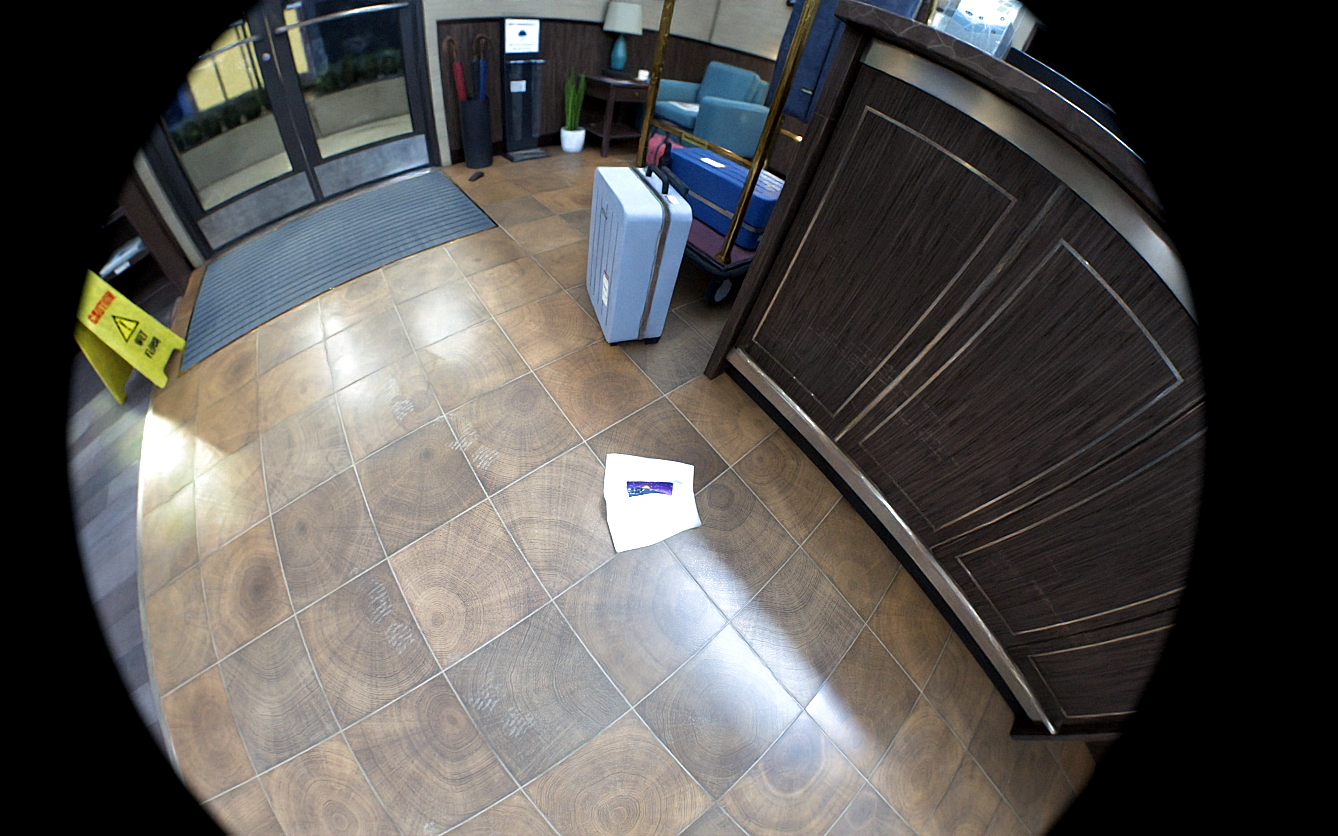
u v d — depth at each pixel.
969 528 0.702
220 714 0.440
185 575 0.578
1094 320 0.334
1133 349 0.287
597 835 0.529
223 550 0.656
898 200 0.542
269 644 0.583
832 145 0.580
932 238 0.527
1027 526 0.562
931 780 0.610
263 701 0.505
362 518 0.816
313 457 0.869
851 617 0.875
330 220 1.554
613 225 0.919
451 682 0.664
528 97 1.931
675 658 0.776
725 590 0.882
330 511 0.804
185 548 0.613
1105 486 0.387
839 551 0.982
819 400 0.957
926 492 0.781
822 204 0.673
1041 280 0.392
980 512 0.663
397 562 0.781
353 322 1.166
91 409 0.667
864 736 0.693
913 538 0.796
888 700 0.748
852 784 0.620
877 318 0.710
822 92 0.502
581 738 0.649
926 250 0.549
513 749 0.611
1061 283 0.363
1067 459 0.449
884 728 0.704
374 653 0.654
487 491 0.925
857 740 0.687
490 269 1.424
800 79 1.113
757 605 0.870
